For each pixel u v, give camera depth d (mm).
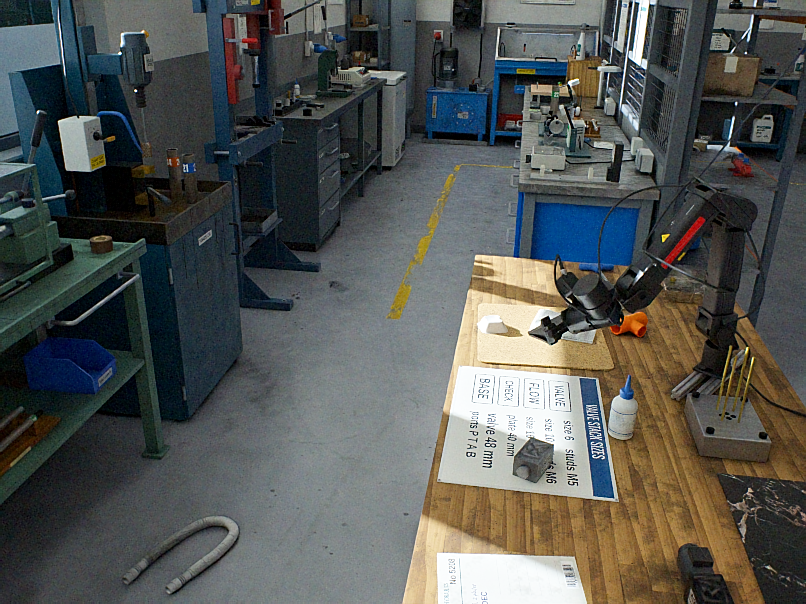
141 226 2644
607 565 1099
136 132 3155
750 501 1239
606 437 1411
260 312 4000
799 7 7748
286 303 4008
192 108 4063
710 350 1593
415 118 8864
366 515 2487
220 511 2490
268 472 2695
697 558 1034
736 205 1427
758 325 3967
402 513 2500
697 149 3556
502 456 1348
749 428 1370
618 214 3238
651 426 1453
